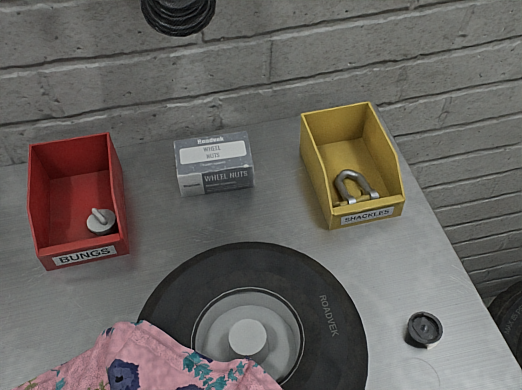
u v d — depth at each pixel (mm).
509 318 1428
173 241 730
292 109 873
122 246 702
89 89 752
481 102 974
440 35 830
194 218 753
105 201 769
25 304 676
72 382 591
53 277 698
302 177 798
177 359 537
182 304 578
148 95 783
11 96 734
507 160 1138
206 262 609
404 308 665
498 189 1219
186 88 789
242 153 761
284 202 769
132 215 758
